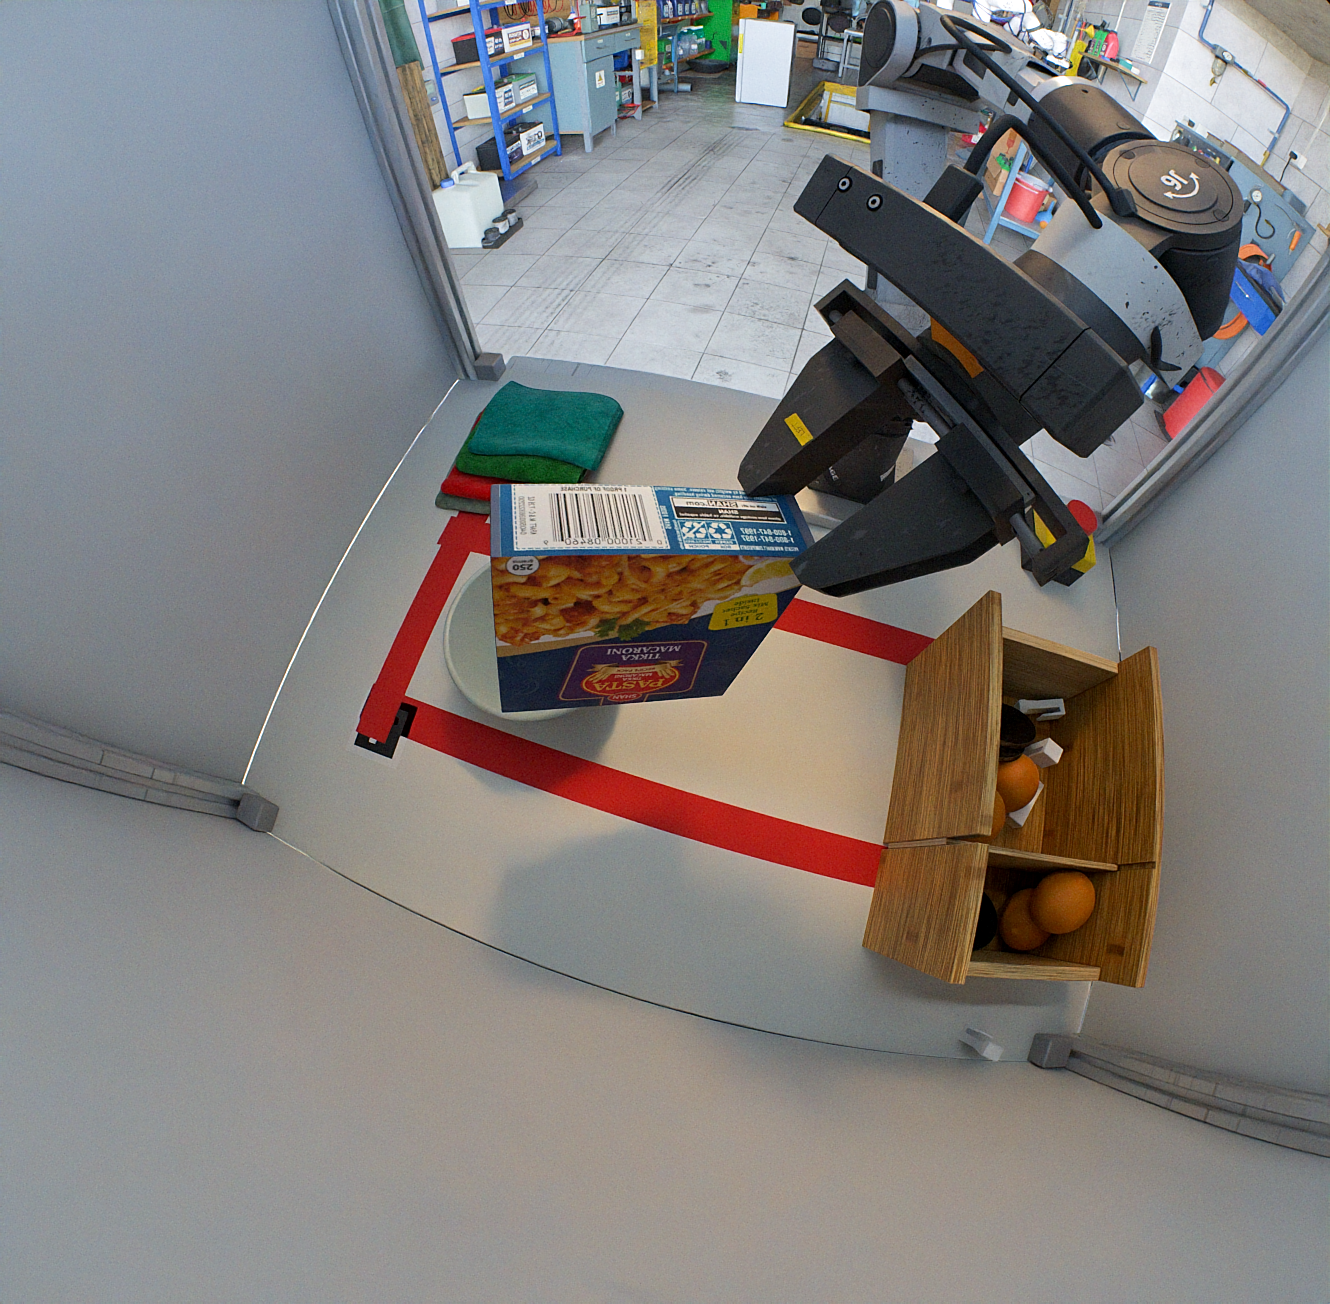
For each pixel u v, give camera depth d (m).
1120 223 0.098
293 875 0.331
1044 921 0.295
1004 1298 0.060
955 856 0.280
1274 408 0.228
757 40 2.414
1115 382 0.079
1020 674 0.387
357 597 0.491
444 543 0.509
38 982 0.068
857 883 0.393
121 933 0.127
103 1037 0.073
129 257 0.164
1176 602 0.373
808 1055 0.311
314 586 0.476
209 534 0.329
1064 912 0.283
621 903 0.393
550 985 0.335
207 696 0.365
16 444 0.143
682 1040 0.296
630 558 0.188
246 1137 0.078
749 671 0.457
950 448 0.156
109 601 0.249
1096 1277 0.054
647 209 2.053
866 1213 0.120
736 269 1.815
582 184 2.218
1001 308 0.095
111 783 0.249
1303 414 0.194
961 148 2.895
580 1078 0.204
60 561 0.201
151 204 0.155
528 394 0.538
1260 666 0.253
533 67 1.887
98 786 0.237
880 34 0.164
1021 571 0.491
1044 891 0.302
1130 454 1.499
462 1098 0.153
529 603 0.199
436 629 0.476
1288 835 0.190
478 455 0.503
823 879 0.395
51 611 0.201
